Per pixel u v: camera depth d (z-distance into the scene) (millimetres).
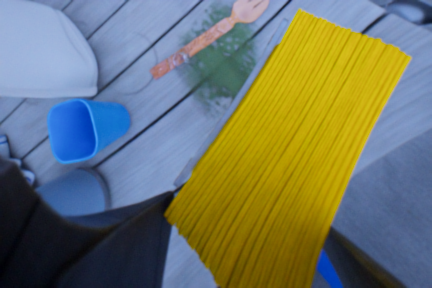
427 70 202
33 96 203
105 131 222
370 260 66
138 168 271
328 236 81
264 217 79
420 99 198
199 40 293
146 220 76
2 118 383
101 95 324
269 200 81
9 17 254
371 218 541
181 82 288
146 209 77
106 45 347
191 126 266
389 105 203
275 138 89
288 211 78
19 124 364
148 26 331
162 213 90
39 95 211
